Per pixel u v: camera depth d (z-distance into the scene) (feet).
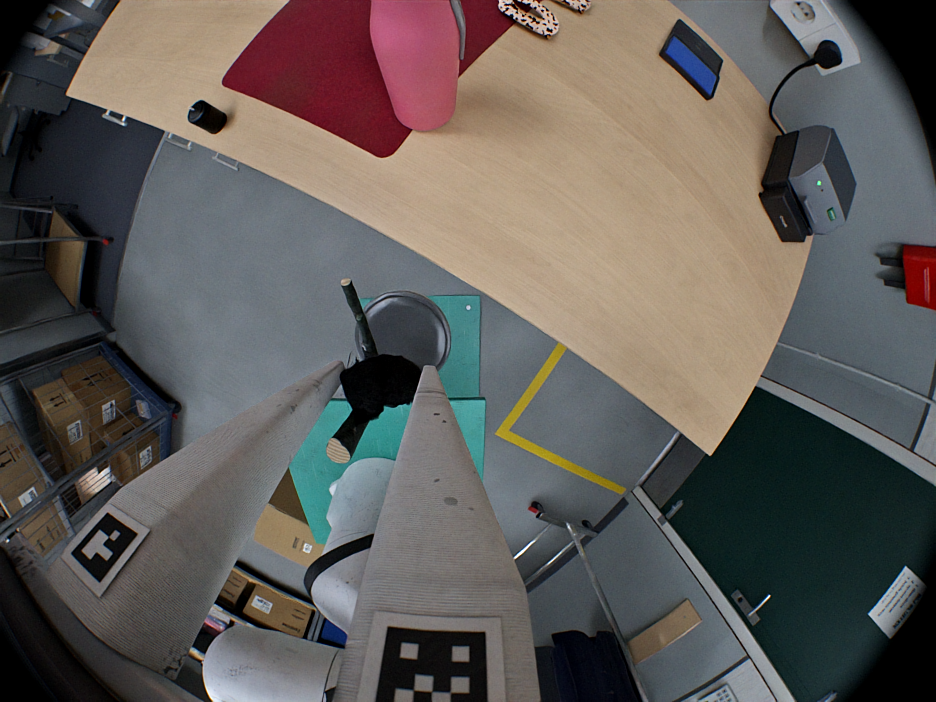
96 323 3.608
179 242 3.621
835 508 1.368
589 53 0.816
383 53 0.488
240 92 0.814
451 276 3.945
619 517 4.874
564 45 0.810
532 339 4.189
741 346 1.182
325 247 3.794
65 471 2.213
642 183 0.983
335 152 0.945
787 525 1.947
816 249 1.279
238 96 0.829
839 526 1.193
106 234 3.393
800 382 2.585
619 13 0.720
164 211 3.443
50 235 2.535
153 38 0.584
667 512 4.068
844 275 1.111
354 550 0.917
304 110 0.873
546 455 4.710
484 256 1.067
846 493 1.299
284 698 0.349
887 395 1.047
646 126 0.908
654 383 1.217
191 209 3.492
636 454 4.802
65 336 2.723
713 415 1.286
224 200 3.509
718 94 0.811
